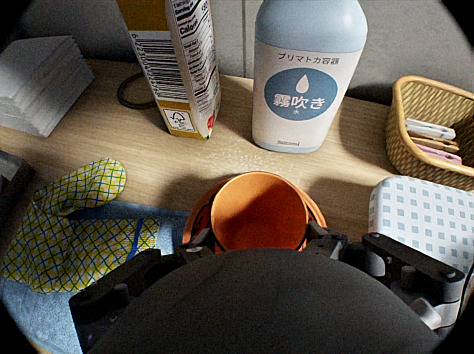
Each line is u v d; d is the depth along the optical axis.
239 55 0.347
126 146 0.306
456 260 0.155
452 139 0.284
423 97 0.278
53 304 0.207
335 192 0.260
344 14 0.148
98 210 0.257
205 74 0.228
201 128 0.276
